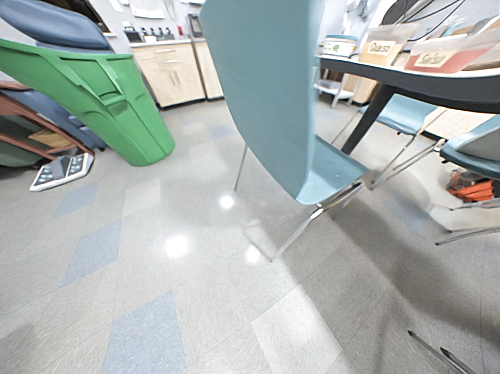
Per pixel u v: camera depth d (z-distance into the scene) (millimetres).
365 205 826
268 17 75
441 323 442
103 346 396
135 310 464
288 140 154
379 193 894
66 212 749
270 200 849
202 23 181
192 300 506
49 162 1123
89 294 485
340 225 737
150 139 943
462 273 549
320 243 672
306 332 443
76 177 945
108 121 686
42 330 425
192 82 1800
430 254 608
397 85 216
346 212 793
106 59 537
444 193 899
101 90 572
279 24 73
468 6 1252
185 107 2015
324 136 1407
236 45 127
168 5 1278
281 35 77
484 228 588
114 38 1251
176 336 424
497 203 717
